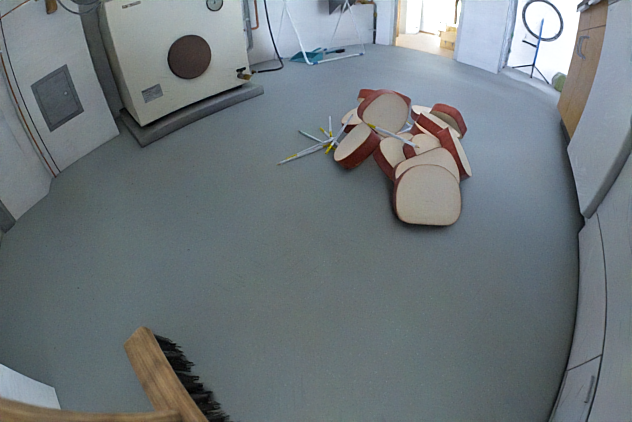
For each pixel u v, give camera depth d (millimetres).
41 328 322
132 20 613
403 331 367
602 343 165
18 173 577
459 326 357
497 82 1660
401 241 505
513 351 299
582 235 409
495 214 541
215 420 235
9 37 321
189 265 482
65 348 307
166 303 416
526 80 2071
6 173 521
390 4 2339
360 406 285
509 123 977
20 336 285
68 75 693
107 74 1120
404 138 638
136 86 784
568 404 155
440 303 395
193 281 454
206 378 318
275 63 1860
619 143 265
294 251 502
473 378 286
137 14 612
